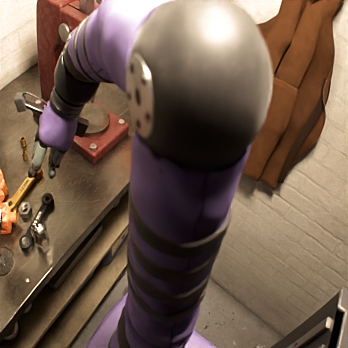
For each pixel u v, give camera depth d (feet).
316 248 3.446
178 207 0.642
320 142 2.773
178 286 0.830
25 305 1.860
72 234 2.222
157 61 0.491
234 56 0.477
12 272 1.927
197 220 0.662
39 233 1.906
